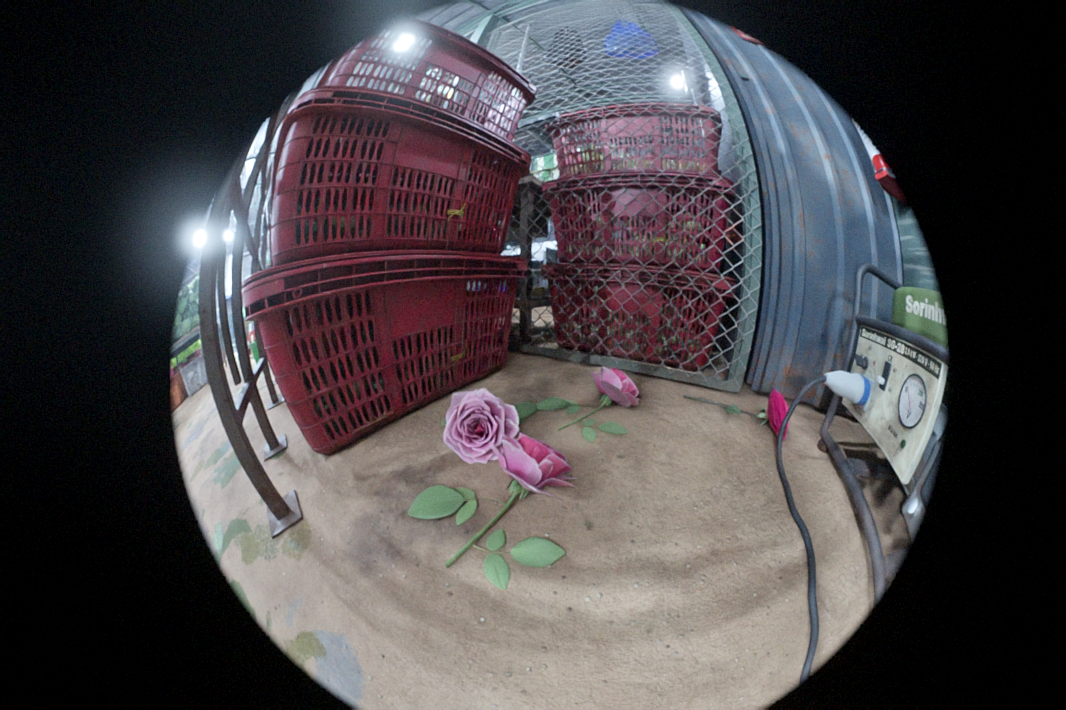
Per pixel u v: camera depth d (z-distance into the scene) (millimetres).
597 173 613
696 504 268
